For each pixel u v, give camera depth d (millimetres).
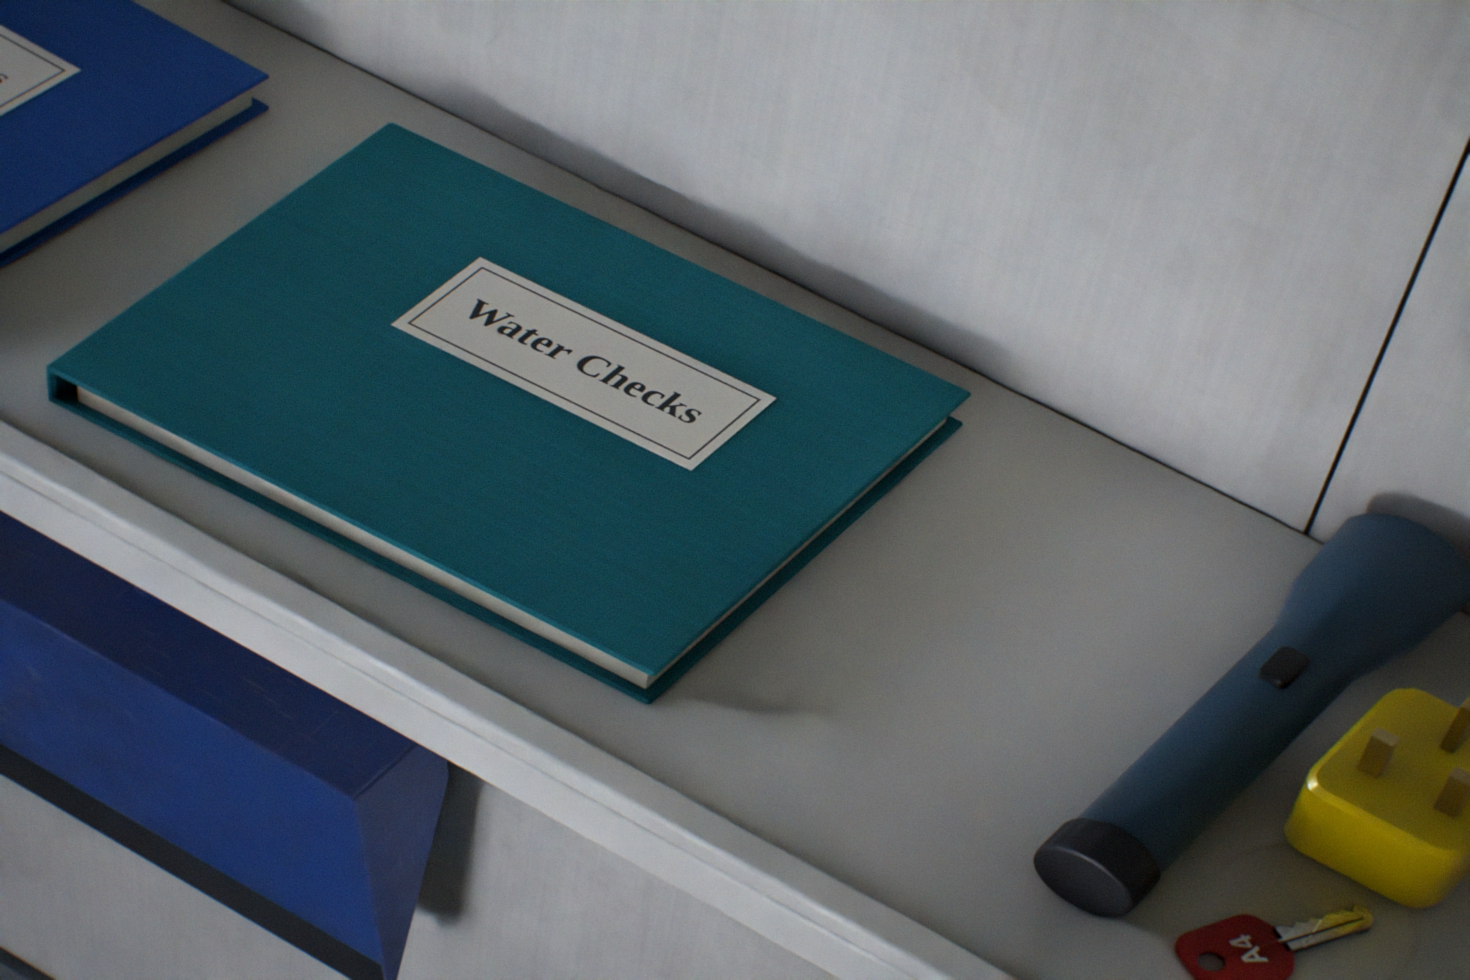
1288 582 1067
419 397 1065
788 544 1039
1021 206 1052
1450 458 1024
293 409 1058
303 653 1027
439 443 1054
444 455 1051
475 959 1603
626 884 1475
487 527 1034
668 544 1035
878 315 1125
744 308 1101
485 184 1129
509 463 1051
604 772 988
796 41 1057
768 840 989
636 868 1461
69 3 1169
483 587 1019
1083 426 1104
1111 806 974
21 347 1089
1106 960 971
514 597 1017
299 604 1019
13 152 1121
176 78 1150
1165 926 980
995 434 1098
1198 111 984
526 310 1093
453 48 1151
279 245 1103
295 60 1185
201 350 1071
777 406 1075
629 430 1063
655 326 1093
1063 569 1064
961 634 1044
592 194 1154
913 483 1082
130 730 1459
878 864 986
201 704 1394
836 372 1086
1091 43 989
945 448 1092
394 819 1417
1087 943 974
